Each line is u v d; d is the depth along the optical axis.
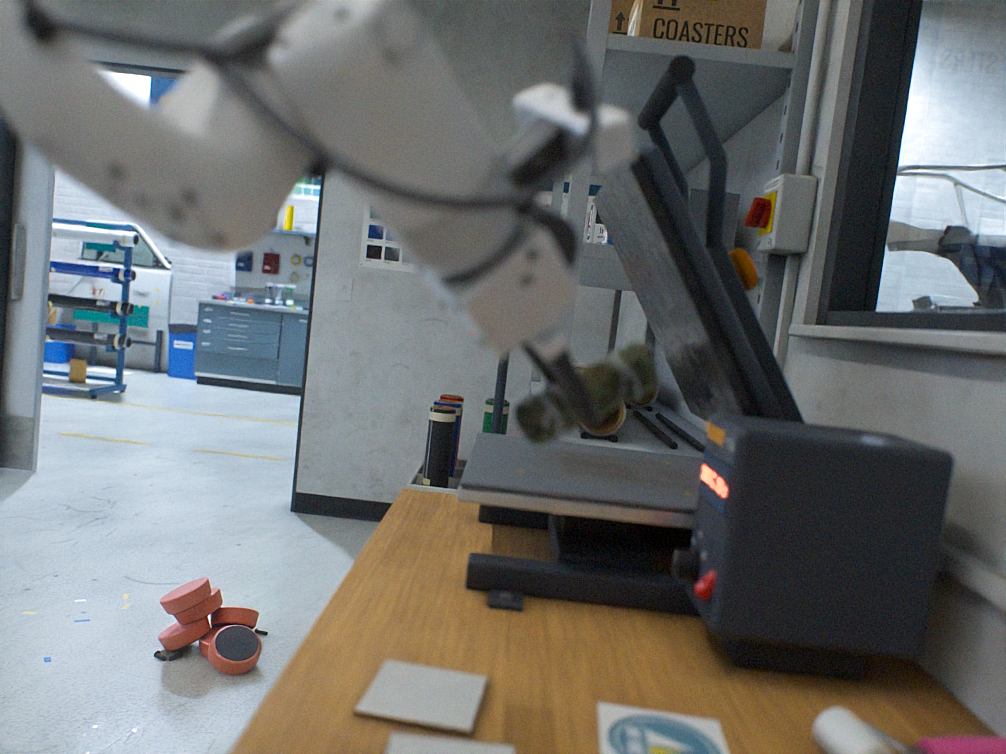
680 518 0.905
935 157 8.549
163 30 3.809
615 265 1.594
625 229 1.080
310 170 0.442
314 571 3.182
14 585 2.720
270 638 2.536
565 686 0.722
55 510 3.582
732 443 0.769
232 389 8.169
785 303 1.405
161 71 3.822
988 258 5.679
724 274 0.978
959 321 0.907
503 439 1.234
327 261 3.882
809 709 0.731
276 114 0.351
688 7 1.511
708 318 0.885
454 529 1.185
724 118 1.810
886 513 0.753
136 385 7.689
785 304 1.404
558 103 0.454
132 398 6.896
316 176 0.435
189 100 0.370
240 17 3.794
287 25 0.376
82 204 8.822
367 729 0.613
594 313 3.870
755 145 1.770
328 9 0.358
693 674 0.778
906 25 1.260
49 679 2.138
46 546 3.122
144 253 8.850
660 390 2.558
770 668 0.804
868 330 1.038
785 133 1.439
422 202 0.359
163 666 2.279
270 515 3.882
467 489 0.909
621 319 3.726
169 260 8.850
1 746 1.824
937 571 0.858
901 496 0.751
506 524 1.238
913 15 1.259
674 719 0.680
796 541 0.757
